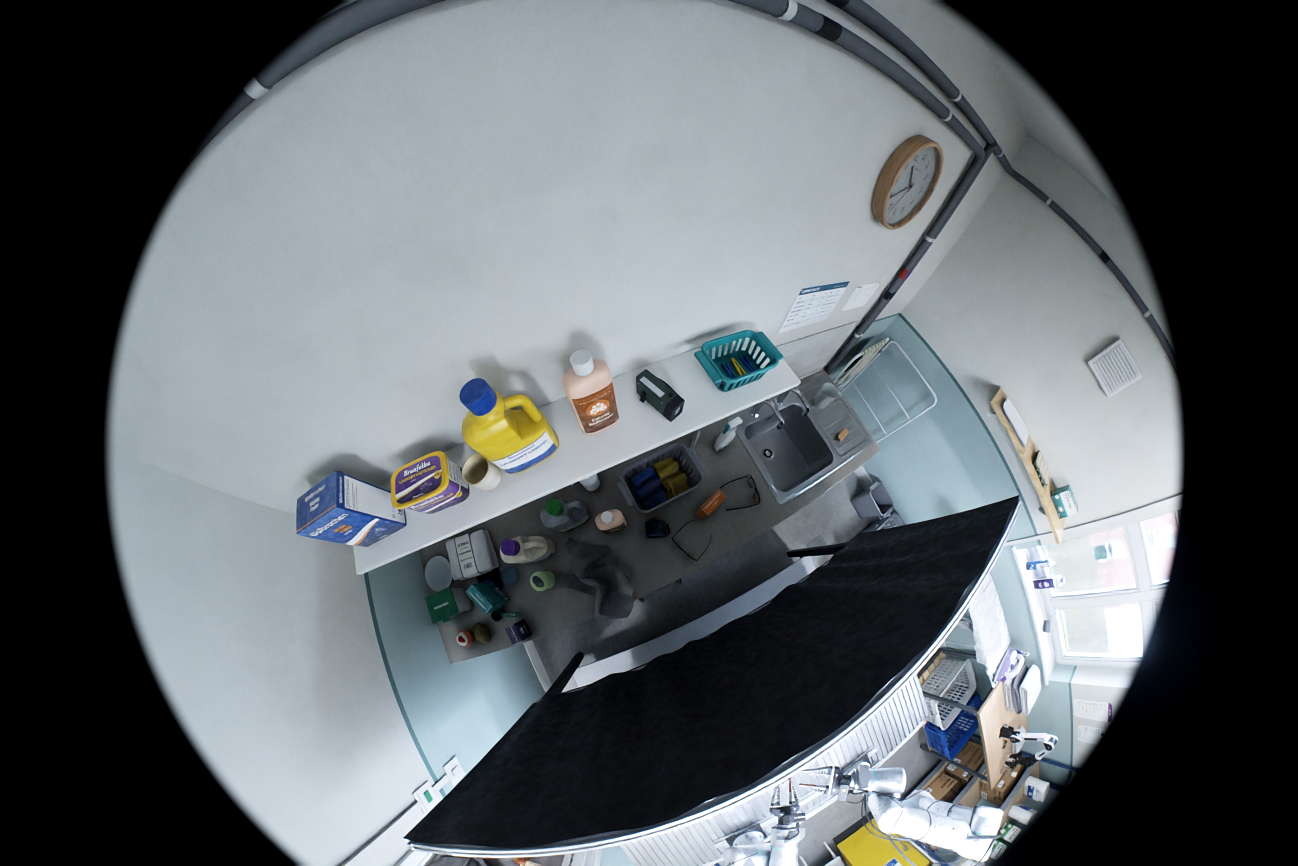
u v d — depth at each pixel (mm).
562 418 724
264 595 302
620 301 547
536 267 399
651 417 724
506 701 1063
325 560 558
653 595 1831
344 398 379
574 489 1212
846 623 585
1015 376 709
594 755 445
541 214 322
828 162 351
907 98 184
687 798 259
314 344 267
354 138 109
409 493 522
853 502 2032
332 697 342
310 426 364
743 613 1568
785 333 955
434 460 554
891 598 528
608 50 141
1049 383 536
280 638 293
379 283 274
